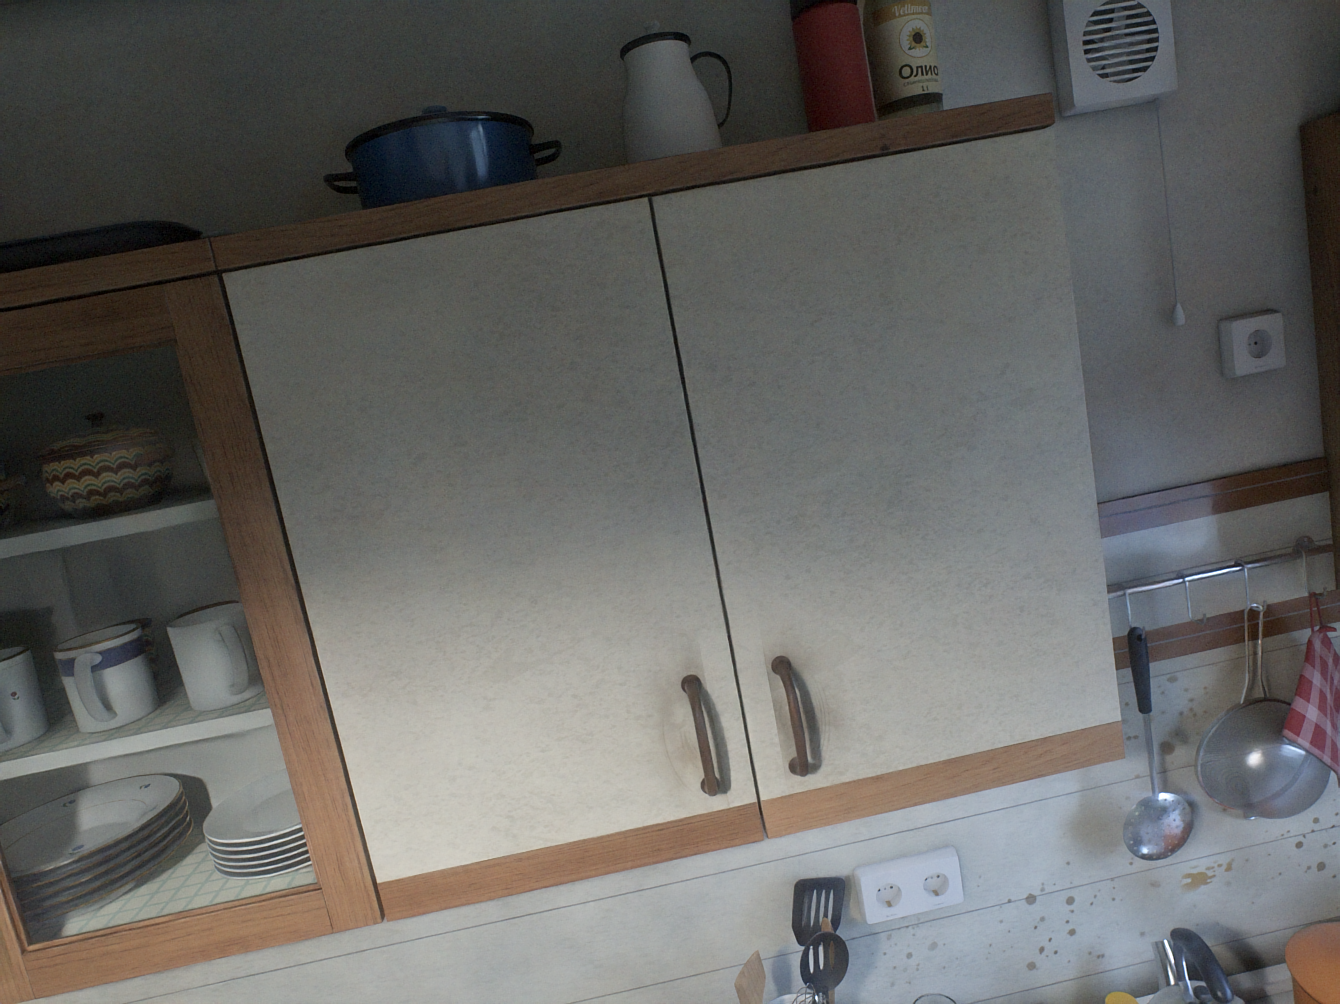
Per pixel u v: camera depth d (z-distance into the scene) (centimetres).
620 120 108.4
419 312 79.4
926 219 82.2
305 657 82.5
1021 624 88.3
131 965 85.0
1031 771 90.4
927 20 97.4
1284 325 119.2
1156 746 125.0
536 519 82.7
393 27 104.7
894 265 82.5
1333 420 119.4
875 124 80.3
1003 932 126.8
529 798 86.2
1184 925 129.3
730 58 108.5
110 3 101.8
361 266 78.4
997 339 84.3
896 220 82.0
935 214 82.2
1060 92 111.7
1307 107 115.6
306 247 77.4
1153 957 129.5
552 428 81.7
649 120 90.2
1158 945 121.3
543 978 121.6
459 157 84.7
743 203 80.6
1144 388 118.7
